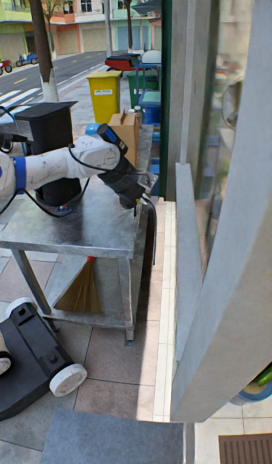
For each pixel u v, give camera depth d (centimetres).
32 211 107.1
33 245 92.8
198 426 104.9
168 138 204.0
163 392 118.8
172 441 100.2
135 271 156.0
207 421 106.3
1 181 43.8
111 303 139.1
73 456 95.5
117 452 97.2
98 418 109.1
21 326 128.4
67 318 131.9
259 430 100.4
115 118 121.8
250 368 53.8
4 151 341.6
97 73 360.7
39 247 93.1
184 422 106.8
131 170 67.1
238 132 34.7
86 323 130.6
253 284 33.4
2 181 43.9
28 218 103.5
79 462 93.7
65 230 97.0
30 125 85.4
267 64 22.6
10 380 107.7
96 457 95.4
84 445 99.4
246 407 109.5
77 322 131.3
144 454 96.3
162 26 152.9
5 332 127.5
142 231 183.3
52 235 95.0
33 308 138.1
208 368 55.0
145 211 200.8
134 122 117.0
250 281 33.0
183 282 122.7
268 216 25.9
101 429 105.0
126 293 109.5
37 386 106.3
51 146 91.9
